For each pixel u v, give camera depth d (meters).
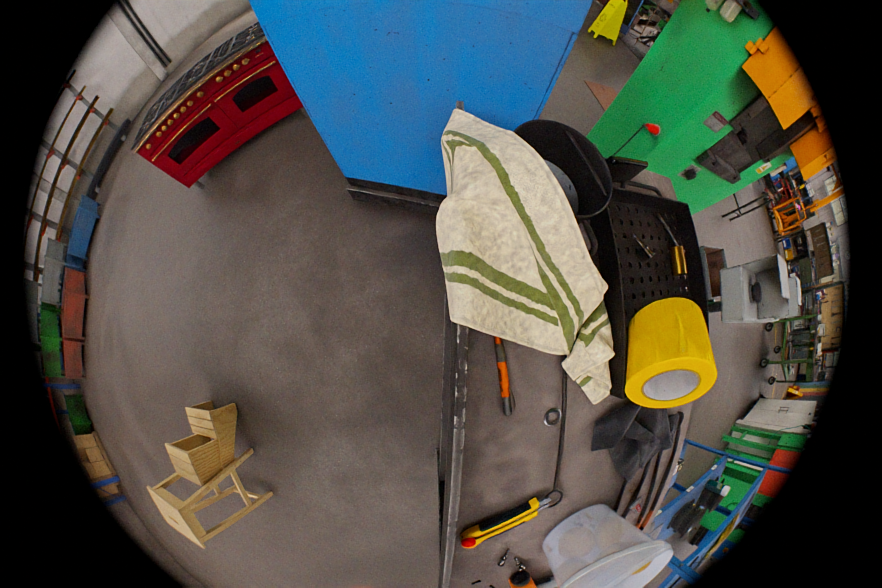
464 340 0.231
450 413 0.258
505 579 0.172
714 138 0.402
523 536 0.215
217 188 1.268
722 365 0.955
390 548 0.725
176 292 1.076
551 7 0.217
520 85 0.412
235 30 2.383
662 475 0.221
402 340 1.063
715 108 0.293
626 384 0.211
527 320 0.292
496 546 0.210
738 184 0.546
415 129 0.644
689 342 0.154
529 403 0.285
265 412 0.940
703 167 0.572
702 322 0.167
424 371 1.030
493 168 0.233
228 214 1.214
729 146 0.393
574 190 0.300
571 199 0.296
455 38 0.336
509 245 0.278
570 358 0.261
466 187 0.245
